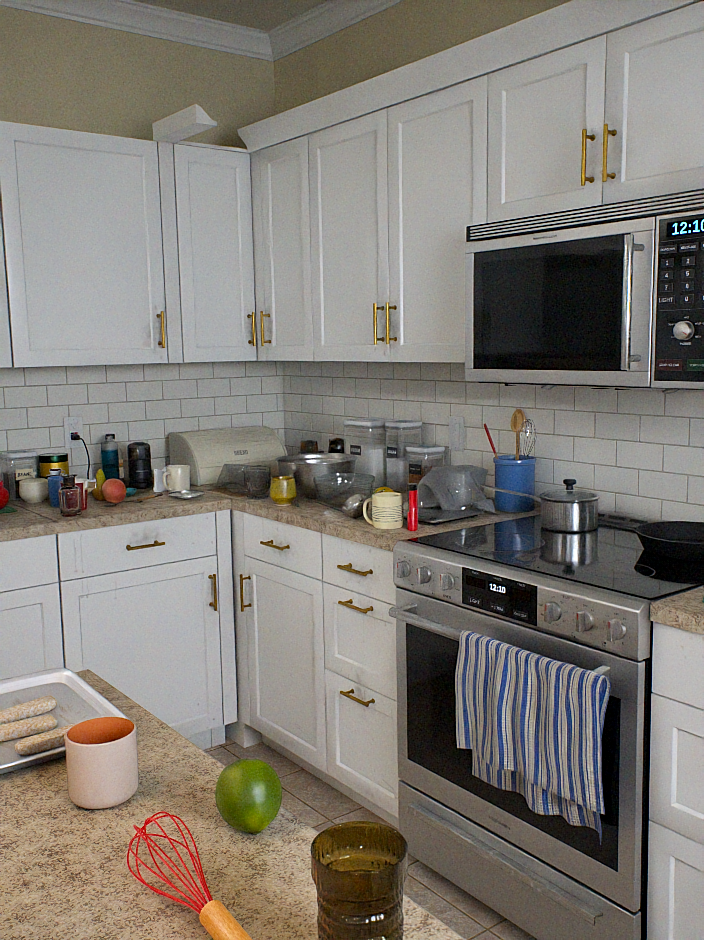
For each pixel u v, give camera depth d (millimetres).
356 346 3016
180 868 933
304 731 2945
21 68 3210
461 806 2307
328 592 2745
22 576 2748
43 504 3089
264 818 978
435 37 3050
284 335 3363
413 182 2733
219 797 984
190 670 3134
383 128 2804
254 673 3150
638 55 2099
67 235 3040
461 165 2570
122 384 3533
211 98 3649
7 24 3170
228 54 3675
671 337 1993
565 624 1971
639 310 2051
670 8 2007
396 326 2846
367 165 2894
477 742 2142
